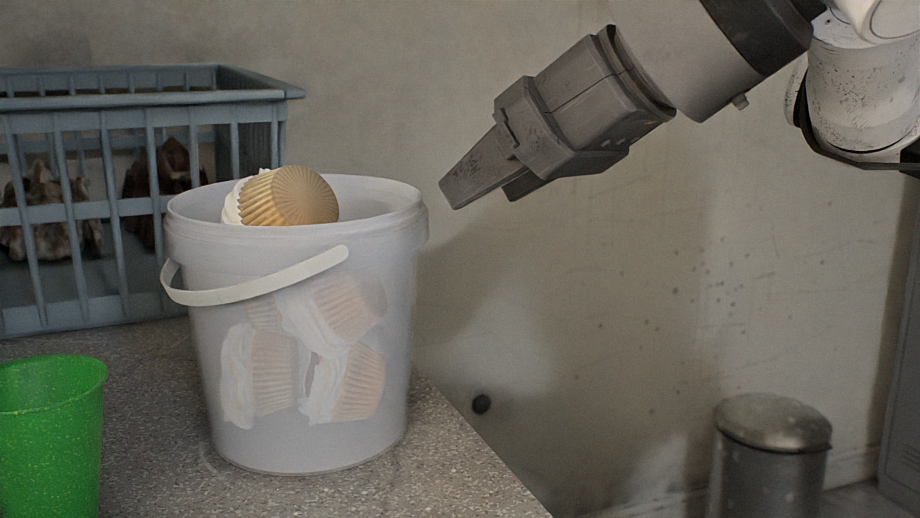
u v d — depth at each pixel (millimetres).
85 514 520
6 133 788
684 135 1778
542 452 1853
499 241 1673
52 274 1053
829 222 2006
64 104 784
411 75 1514
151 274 1052
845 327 2122
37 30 1271
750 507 1816
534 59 1599
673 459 2012
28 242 828
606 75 442
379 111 1509
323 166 1496
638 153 1746
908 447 2109
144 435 659
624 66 450
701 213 1850
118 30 1313
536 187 553
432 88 1536
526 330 1753
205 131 1403
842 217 2018
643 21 428
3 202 1082
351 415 644
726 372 2004
